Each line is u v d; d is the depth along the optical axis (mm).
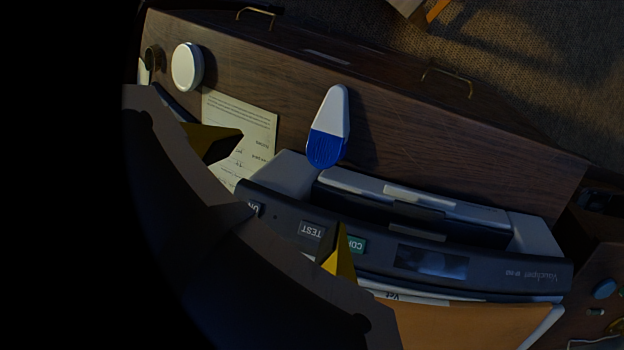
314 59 366
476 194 357
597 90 1142
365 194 287
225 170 314
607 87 1143
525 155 346
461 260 241
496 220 321
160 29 233
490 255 252
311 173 281
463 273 236
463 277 234
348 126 308
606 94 1152
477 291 237
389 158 330
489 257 250
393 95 308
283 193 232
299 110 302
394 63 644
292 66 286
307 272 56
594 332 474
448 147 333
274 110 299
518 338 236
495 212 339
